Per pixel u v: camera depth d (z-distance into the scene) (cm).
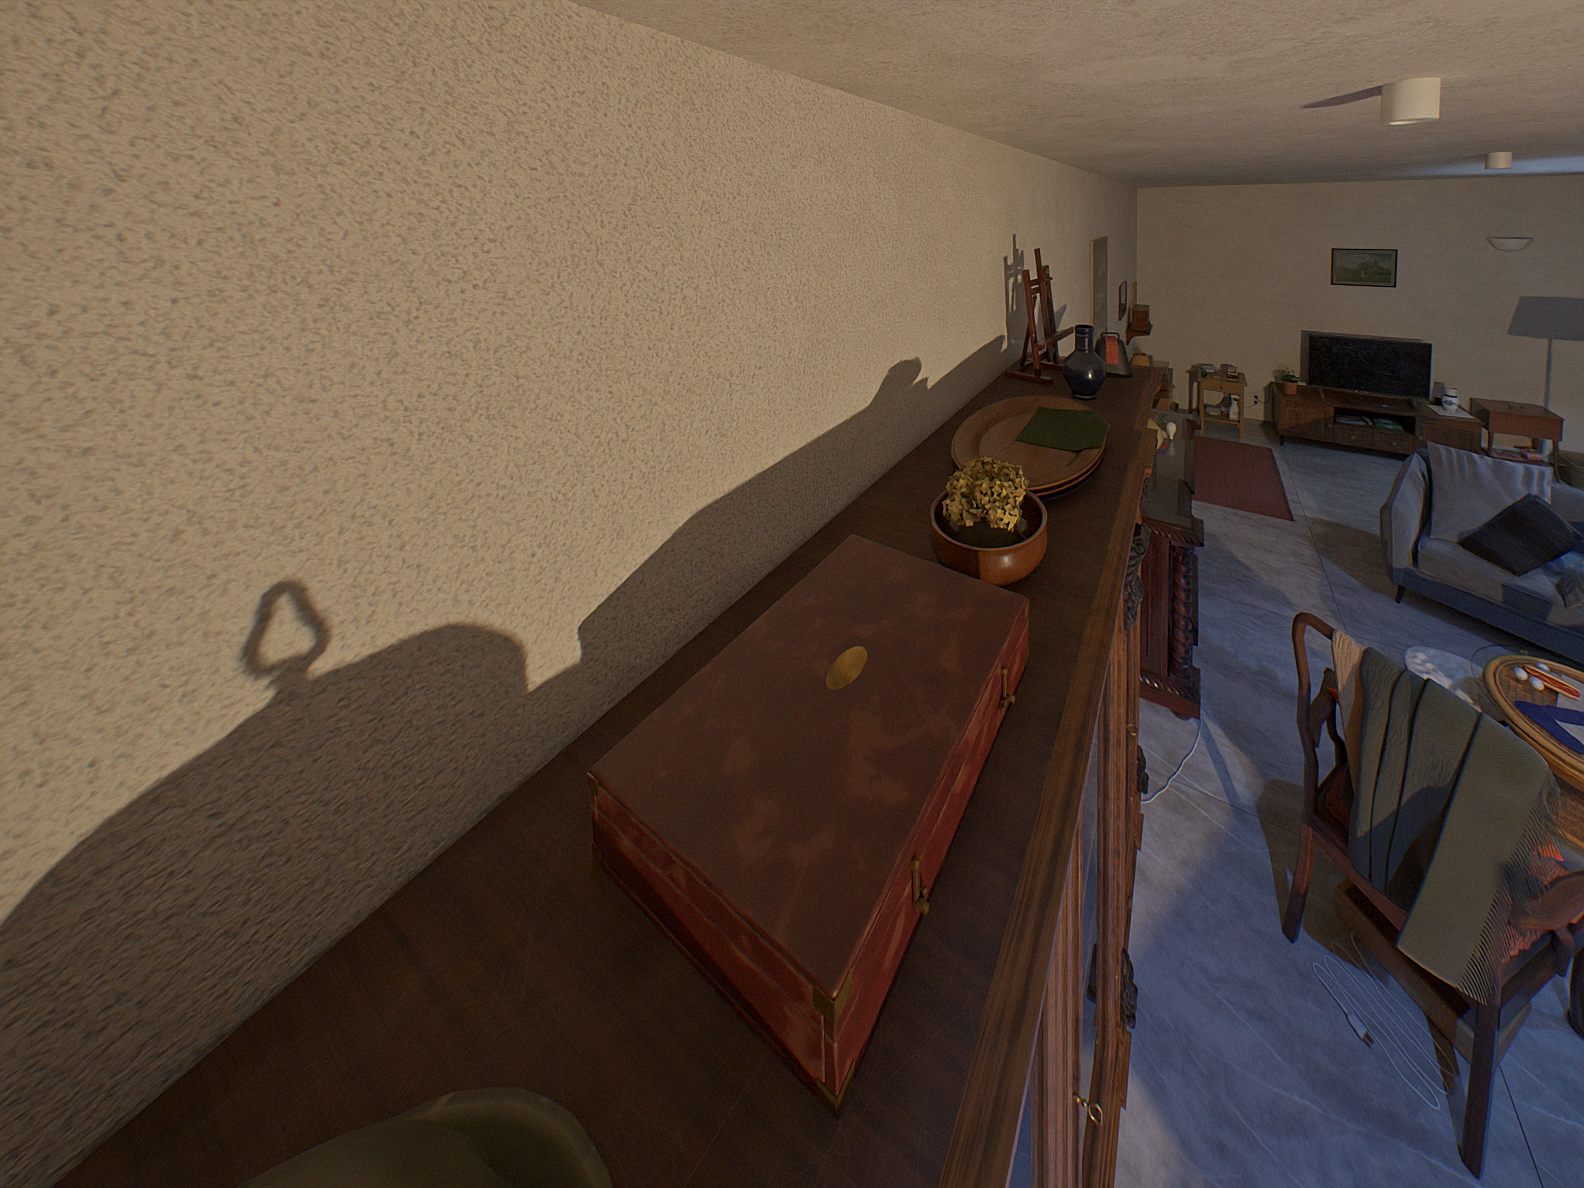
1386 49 75.9
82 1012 31.6
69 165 30.8
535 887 42.8
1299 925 164.4
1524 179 448.6
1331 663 263.8
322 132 39.7
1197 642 267.0
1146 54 76.9
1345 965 158.9
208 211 35.2
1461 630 283.2
